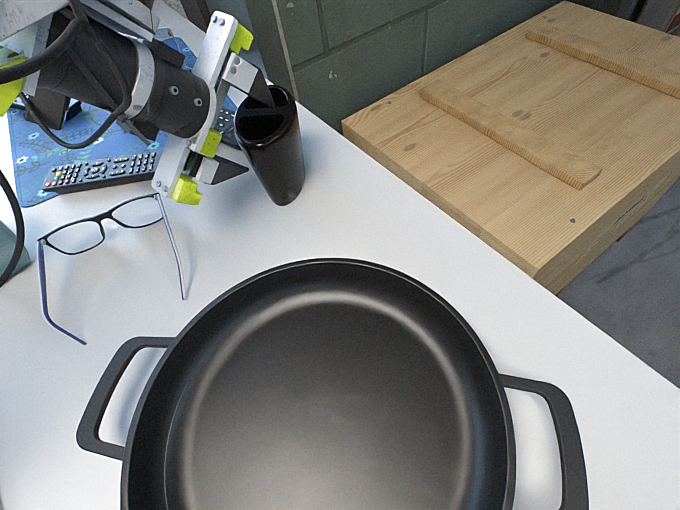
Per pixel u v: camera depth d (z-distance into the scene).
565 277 0.972
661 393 0.307
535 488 0.278
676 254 1.284
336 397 0.320
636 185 0.687
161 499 0.279
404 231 0.425
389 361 0.334
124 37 0.251
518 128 0.772
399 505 0.273
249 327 0.363
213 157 0.360
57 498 0.301
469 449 0.288
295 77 0.782
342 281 0.371
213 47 0.304
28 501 0.301
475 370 0.306
